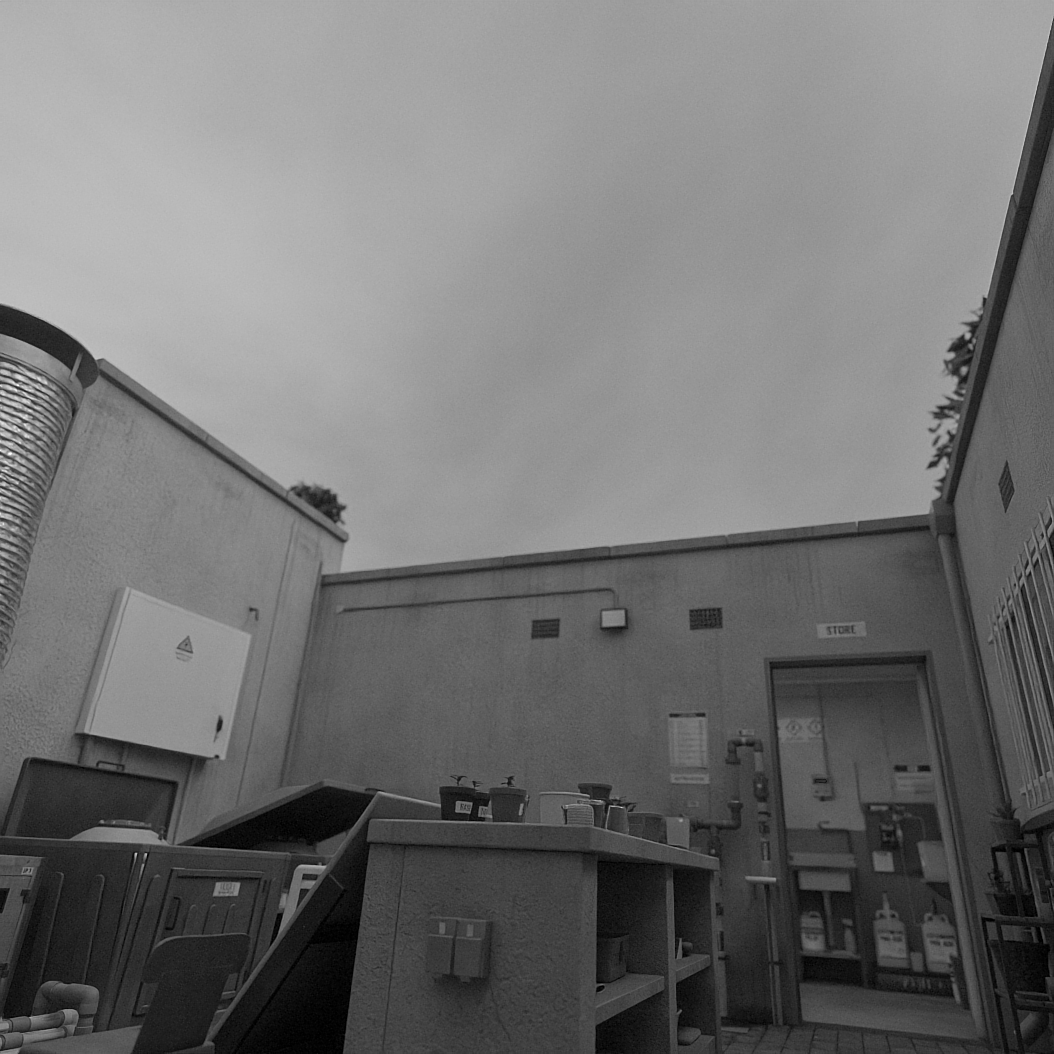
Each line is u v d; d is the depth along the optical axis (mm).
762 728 4884
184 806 4972
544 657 5628
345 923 2188
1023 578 3169
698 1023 3255
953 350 8730
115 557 4712
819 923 6524
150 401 5041
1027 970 3415
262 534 6002
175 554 5159
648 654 5356
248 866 3771
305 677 6311
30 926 3265
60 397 3969
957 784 4383
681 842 4774
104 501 4681
